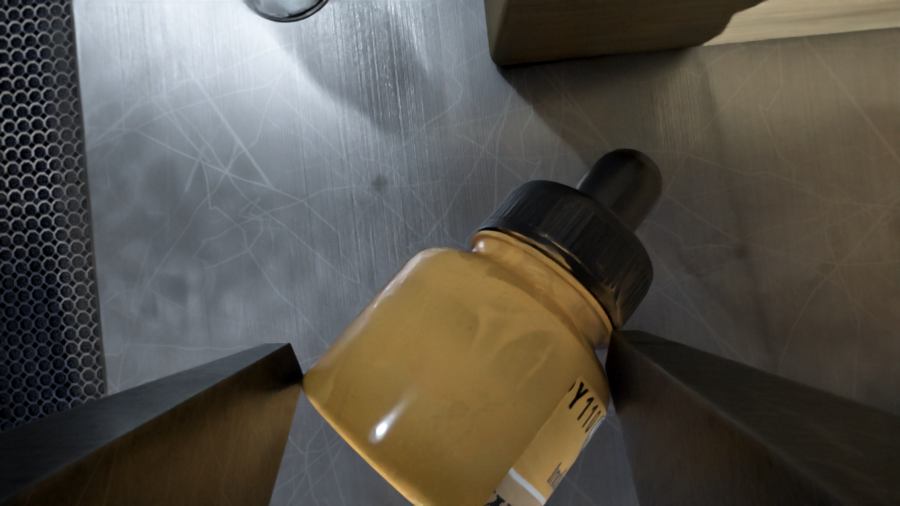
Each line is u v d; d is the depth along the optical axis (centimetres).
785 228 13.8
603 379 9.5
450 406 8.3
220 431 7.4
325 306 13.6
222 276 13.6
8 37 104.2
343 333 10.1
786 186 13.8
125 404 6.5
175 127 13.6
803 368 13.7
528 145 13.8
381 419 8.3
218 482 7.3
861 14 12.6
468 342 8.6
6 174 103.2
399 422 8.2
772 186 13.8
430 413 8.3
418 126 13.7
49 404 102.4
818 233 13.8
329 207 13.6
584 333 9.8
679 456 6.5
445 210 13.7
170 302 13.5
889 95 14.0
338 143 13.7
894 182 13.9
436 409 8.3
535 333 8.8
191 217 13.6
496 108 13.8
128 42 13.7
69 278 103.0
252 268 13.6
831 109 13.9
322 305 13.6
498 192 13.7
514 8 10.5
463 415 8.3
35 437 5.5
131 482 5.5
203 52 13.7
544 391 8.7
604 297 10.0
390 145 13.7
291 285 13.6
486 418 8.3
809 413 5.1
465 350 8.6
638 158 11.8
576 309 9.9
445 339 8.7
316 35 13.8
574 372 8.9
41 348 102.6
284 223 13.6
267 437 9.0
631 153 11.9
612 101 13.8
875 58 14.0
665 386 6.9
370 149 13.7
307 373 9.8
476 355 8.6
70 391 102.2
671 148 13.8
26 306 102.7
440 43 13.8
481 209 13.7
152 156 13.6
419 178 13.7
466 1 13.8
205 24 13.7
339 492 13.5
